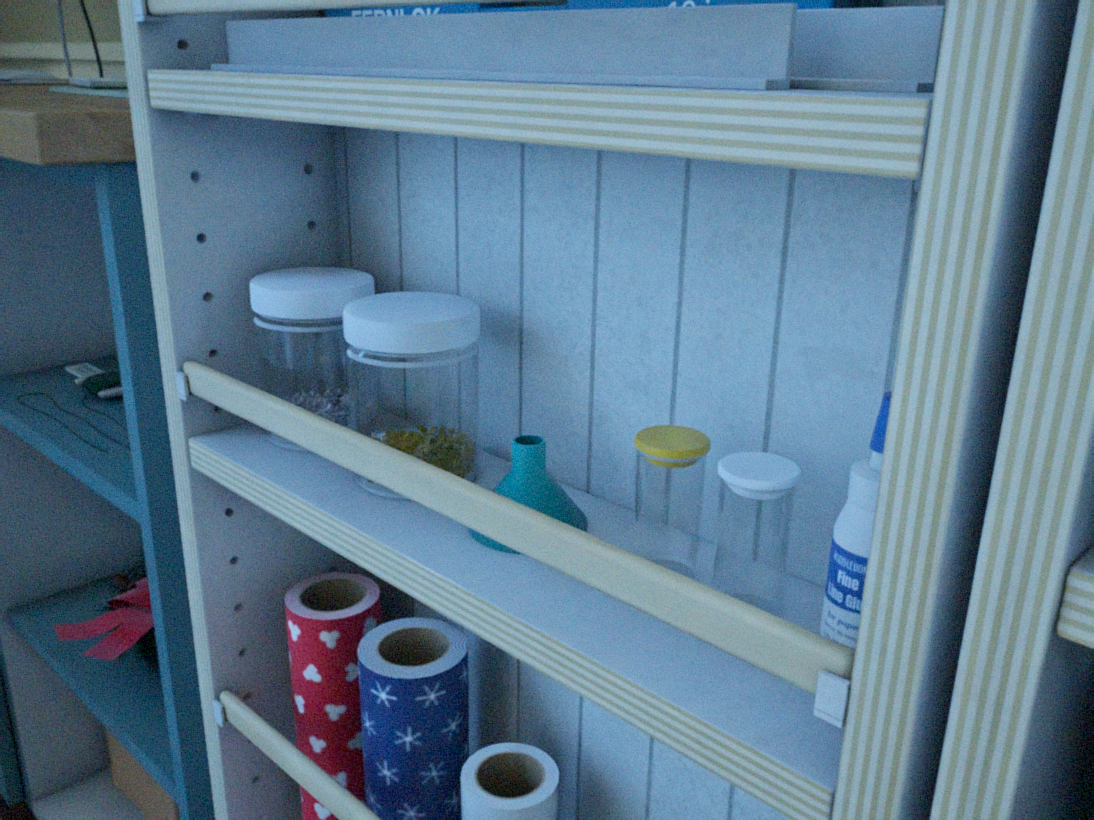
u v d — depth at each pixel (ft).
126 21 1.572
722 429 1.369
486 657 1.891
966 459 0.784
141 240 2.085
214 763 2.050
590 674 1.148
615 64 1.054
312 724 1.934
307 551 2.048
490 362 1.684
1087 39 0.644
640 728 1.109
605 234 1.437
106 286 3.496
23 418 2.933
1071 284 0.684
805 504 1.302
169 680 2.408
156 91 1.566
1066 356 0.697
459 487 1.251
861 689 0.883
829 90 0.950
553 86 0.983
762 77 0.936
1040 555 0.743
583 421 1.558
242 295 1.797
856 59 0.969
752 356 1.307
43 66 6.081
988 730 0.805
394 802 1.769
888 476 0.816
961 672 0.810
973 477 0.807
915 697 0.847
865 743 0.893
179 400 1.762
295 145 1.799
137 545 3.827
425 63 1.265
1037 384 0.716
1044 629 0.754
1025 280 0.780
